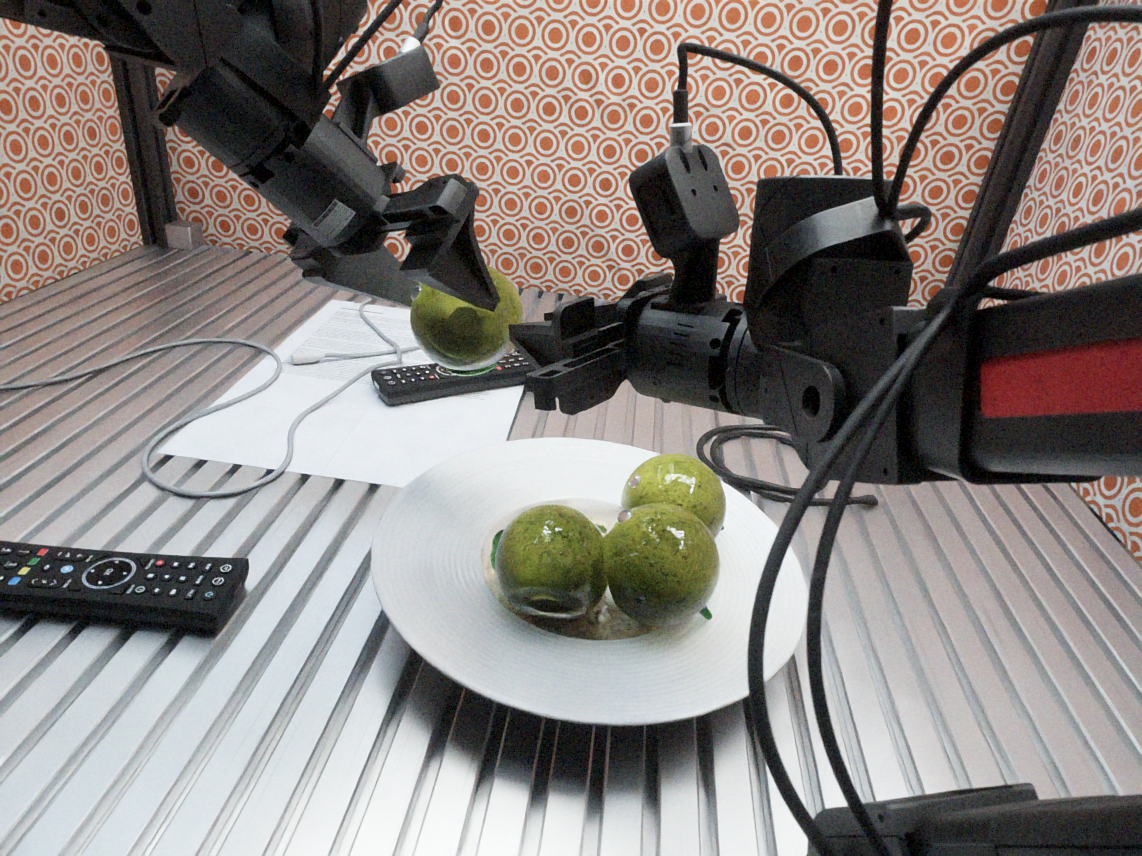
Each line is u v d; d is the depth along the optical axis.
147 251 1.121
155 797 0.384
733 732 0.456
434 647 0.434
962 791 0.285
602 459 0.644
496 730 0.454
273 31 0.360
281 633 0.502
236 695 0.448
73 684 0.440
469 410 0.783
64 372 0.776
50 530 0.554
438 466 0.596
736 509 0.593
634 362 0.390
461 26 0.983
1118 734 0.497
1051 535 0.686
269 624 0.495
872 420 0.208
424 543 0.525
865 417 0.207
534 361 0.442
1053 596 0.606
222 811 0.382
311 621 0.501
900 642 0.541
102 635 0.473
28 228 0.927
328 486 0.639
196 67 0.329
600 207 1.073
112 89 1.035
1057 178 0.886
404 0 0.976
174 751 0.407
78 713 0.422
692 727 0.456
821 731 0.195
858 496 0.712
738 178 1.031
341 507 0.615
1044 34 0.896
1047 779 0.449
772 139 1.002
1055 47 0.881
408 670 0.482
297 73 0.370
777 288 0.329
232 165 0.387
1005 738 0.473
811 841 0.190
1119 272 0.749
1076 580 0.629
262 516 0.594
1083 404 0.183
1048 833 0.194
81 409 0.721
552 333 0.407
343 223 0.414
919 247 1.046
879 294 0.312
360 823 0.384
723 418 0.827
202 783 0.393
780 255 0.318
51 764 0.394
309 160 0.388
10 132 0.880
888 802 0.252
